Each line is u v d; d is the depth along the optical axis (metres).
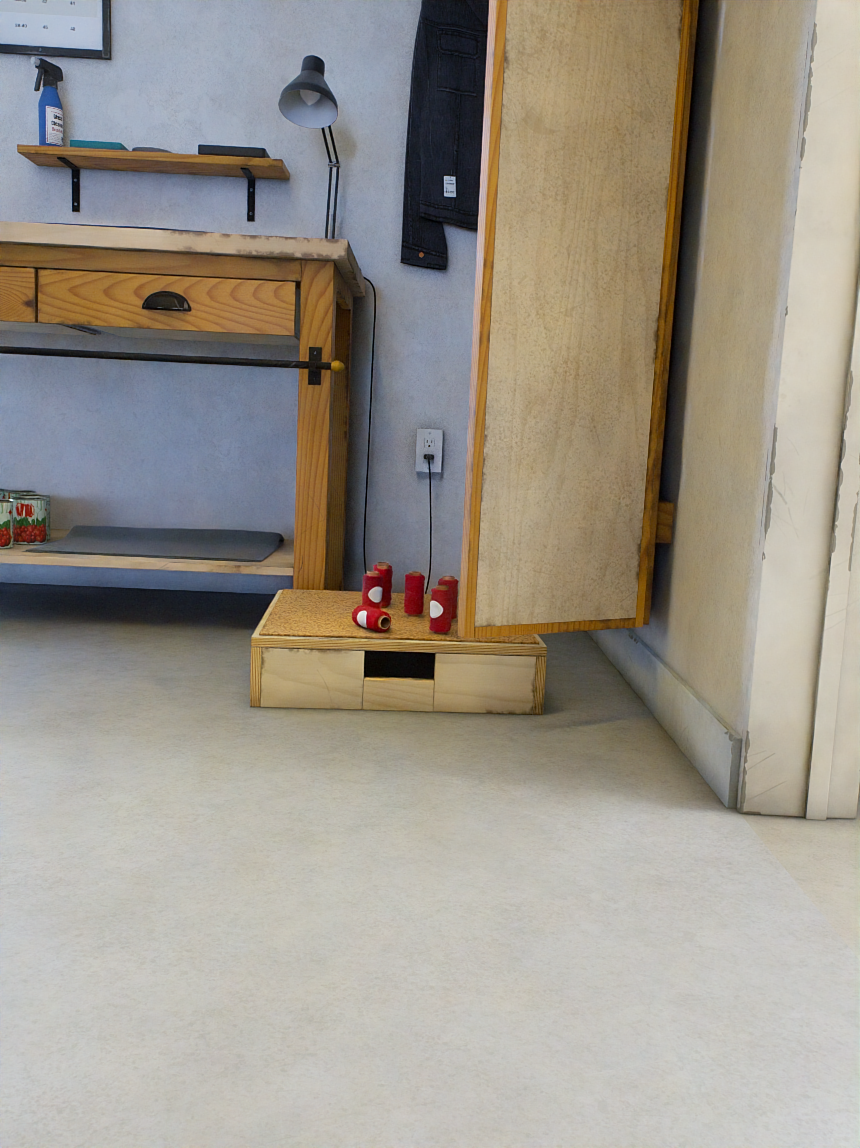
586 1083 0.768
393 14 2.666
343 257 2.145
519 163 1.503
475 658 1.737
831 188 1.229
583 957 0.951
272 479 2.828
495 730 1.656
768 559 1.290
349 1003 0.858
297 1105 0.729
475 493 1.548
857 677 1.311
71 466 2.820
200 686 1.846
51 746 1.480
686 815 1.321
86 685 1.819
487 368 1.527
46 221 2.732
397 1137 0.701
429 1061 0.785
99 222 2.733
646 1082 0.773
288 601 2.039
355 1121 0.715
